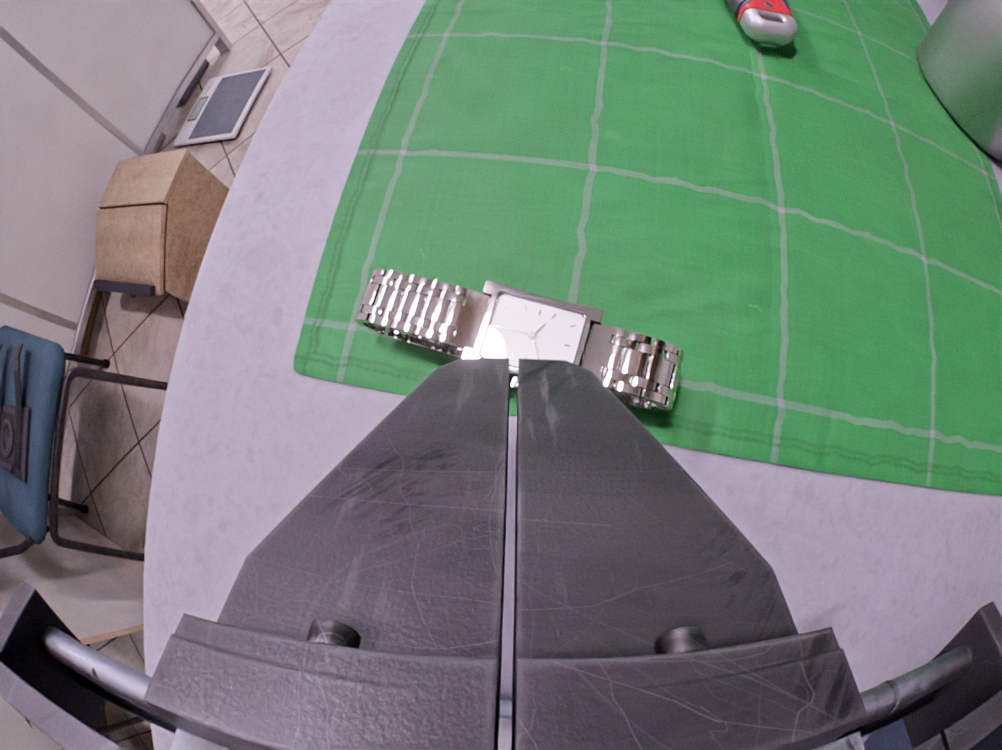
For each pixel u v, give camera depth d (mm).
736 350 146
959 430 128
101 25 790
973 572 116
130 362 1170
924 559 122
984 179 144
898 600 121
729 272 151
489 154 169
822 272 147
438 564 58
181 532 156
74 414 1174
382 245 167
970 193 144
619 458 77
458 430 83
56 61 695
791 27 151
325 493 69
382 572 57
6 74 539
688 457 143
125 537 1069
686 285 152
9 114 613
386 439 81
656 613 51
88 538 999
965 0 95
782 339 145
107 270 1024
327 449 156
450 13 189
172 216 985
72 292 1045
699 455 142
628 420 86
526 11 185
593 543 61
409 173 172
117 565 938
